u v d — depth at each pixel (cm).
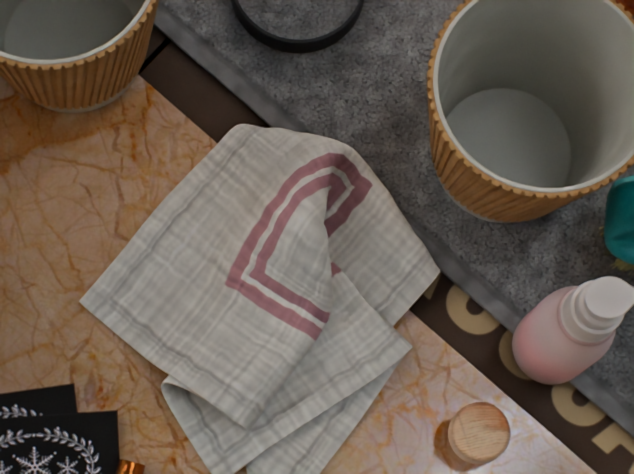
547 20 72.1
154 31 79.5
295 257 73.8
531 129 78.6
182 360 74.3
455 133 78.3
